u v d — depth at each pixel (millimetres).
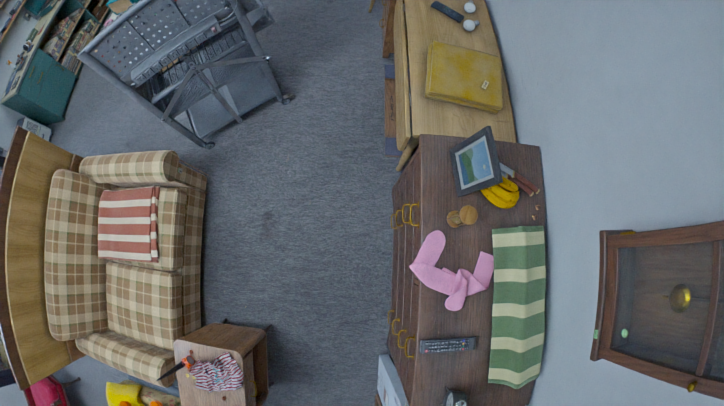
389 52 1845
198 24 887
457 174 884
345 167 1794
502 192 829
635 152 482
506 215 888
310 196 1765
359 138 1823
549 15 749
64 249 1000
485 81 998
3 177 602
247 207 1751
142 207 1274
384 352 1625
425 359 818
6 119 1239
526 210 891
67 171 1045
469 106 1059
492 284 854
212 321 1639
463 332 831
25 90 1213
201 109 1710
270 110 1852
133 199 1280
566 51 708
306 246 1720
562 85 767
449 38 1122
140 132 1835
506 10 1053
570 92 730
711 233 200
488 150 723
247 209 1751
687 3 181
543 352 809
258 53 1259
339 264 1706
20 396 954
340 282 1690
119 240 1254
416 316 938
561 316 753
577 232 728
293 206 1755
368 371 1605
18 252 708
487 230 881
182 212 1401
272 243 1721
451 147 921
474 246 873
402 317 1212
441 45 1028
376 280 1693
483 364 813
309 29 1961
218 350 1081
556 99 813
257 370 1421
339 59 1916
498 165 700
